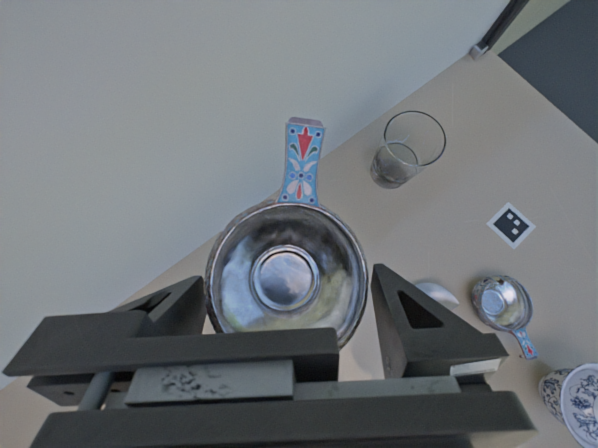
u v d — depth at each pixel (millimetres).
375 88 364
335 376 75
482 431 52
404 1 251
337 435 54
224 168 284
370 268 412
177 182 252
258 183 370
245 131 256
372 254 417
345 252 142
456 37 402
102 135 166
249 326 136
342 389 67
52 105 135
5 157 141
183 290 110
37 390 78
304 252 148
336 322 139
